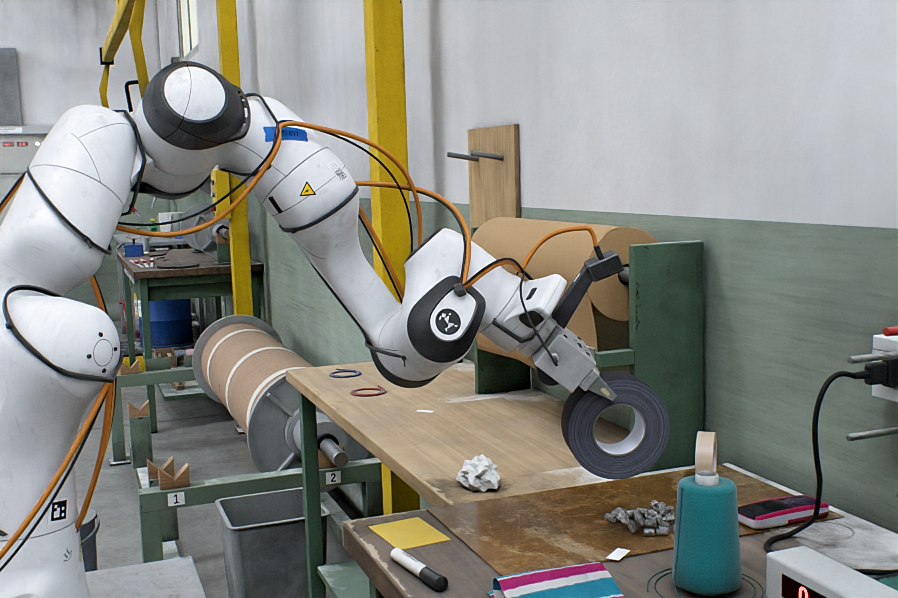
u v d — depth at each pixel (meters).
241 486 3.266
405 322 1.260
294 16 4.614
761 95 1.638
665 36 1.878
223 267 5.689
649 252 1.759
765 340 1.674
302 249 1.310
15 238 1.090
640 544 1.407
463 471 1.744
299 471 3.346
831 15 1.479
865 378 1.323
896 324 1.408
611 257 1.311
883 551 1.363
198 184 1.287
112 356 1.052
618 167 2.069
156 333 7.526
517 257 2.091
